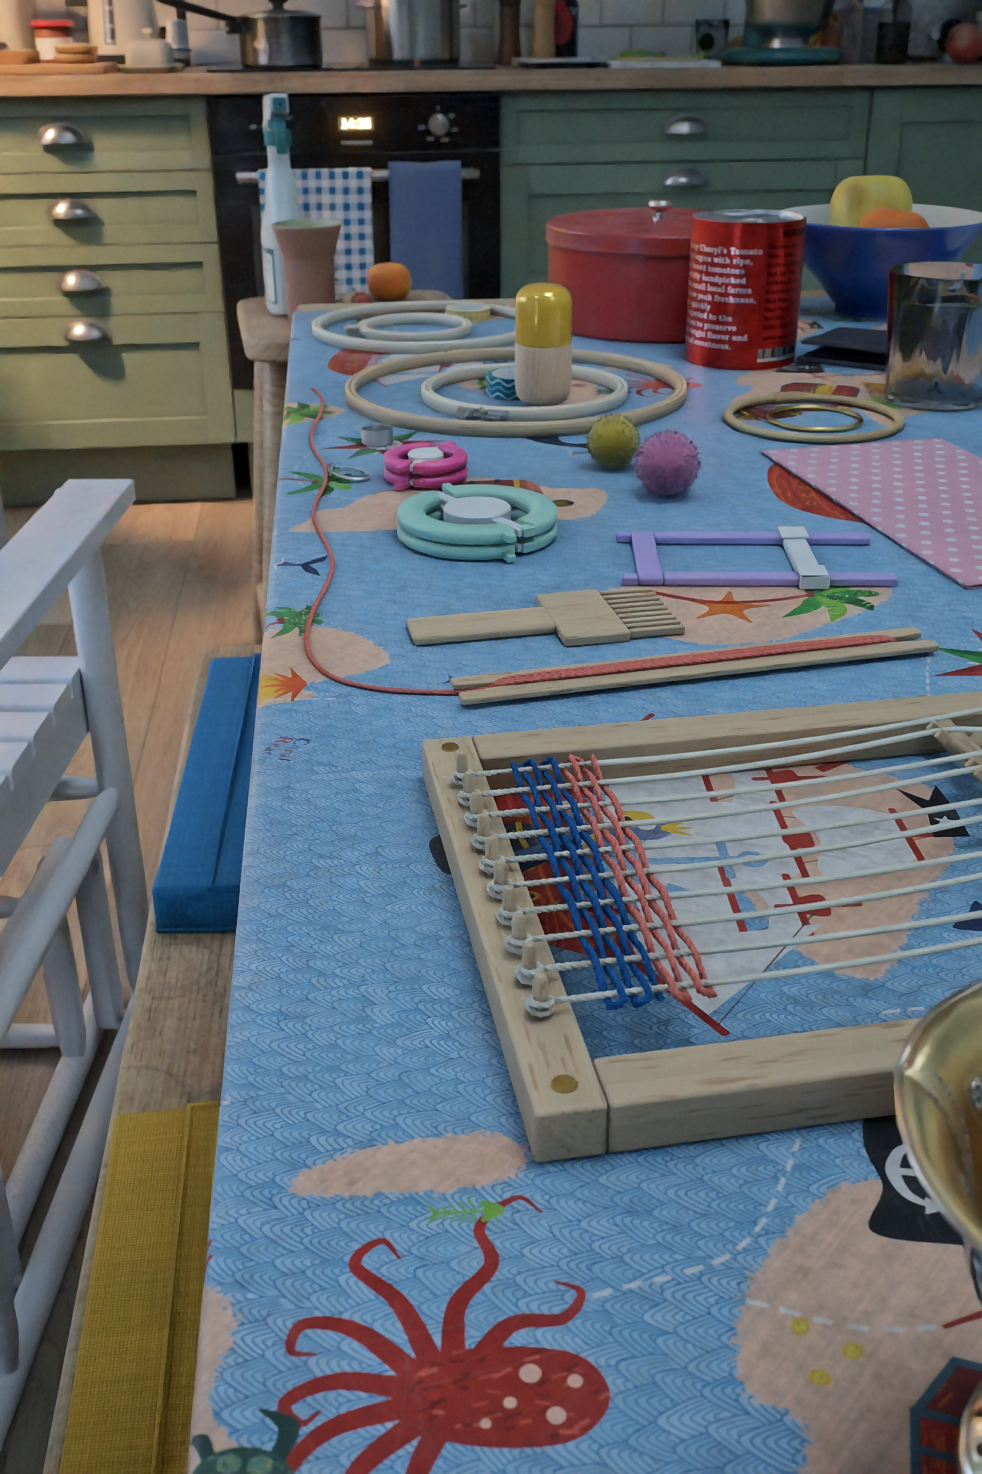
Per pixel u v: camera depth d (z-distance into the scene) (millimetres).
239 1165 343
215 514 3255
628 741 508
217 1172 343
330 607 671
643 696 580
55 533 1198
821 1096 349
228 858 982
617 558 729
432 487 837
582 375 1089
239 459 3666
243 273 3048
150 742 2222
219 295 3089
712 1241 321
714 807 498
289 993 404
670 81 2962
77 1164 1317
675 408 1002
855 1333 298
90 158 2943
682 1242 321
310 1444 276
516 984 381
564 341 982
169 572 2912
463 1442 276
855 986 405
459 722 560
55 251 3014
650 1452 274
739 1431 278
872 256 1245
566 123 3020
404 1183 338
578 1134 340
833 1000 399
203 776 1090
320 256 1788
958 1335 297
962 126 3110
